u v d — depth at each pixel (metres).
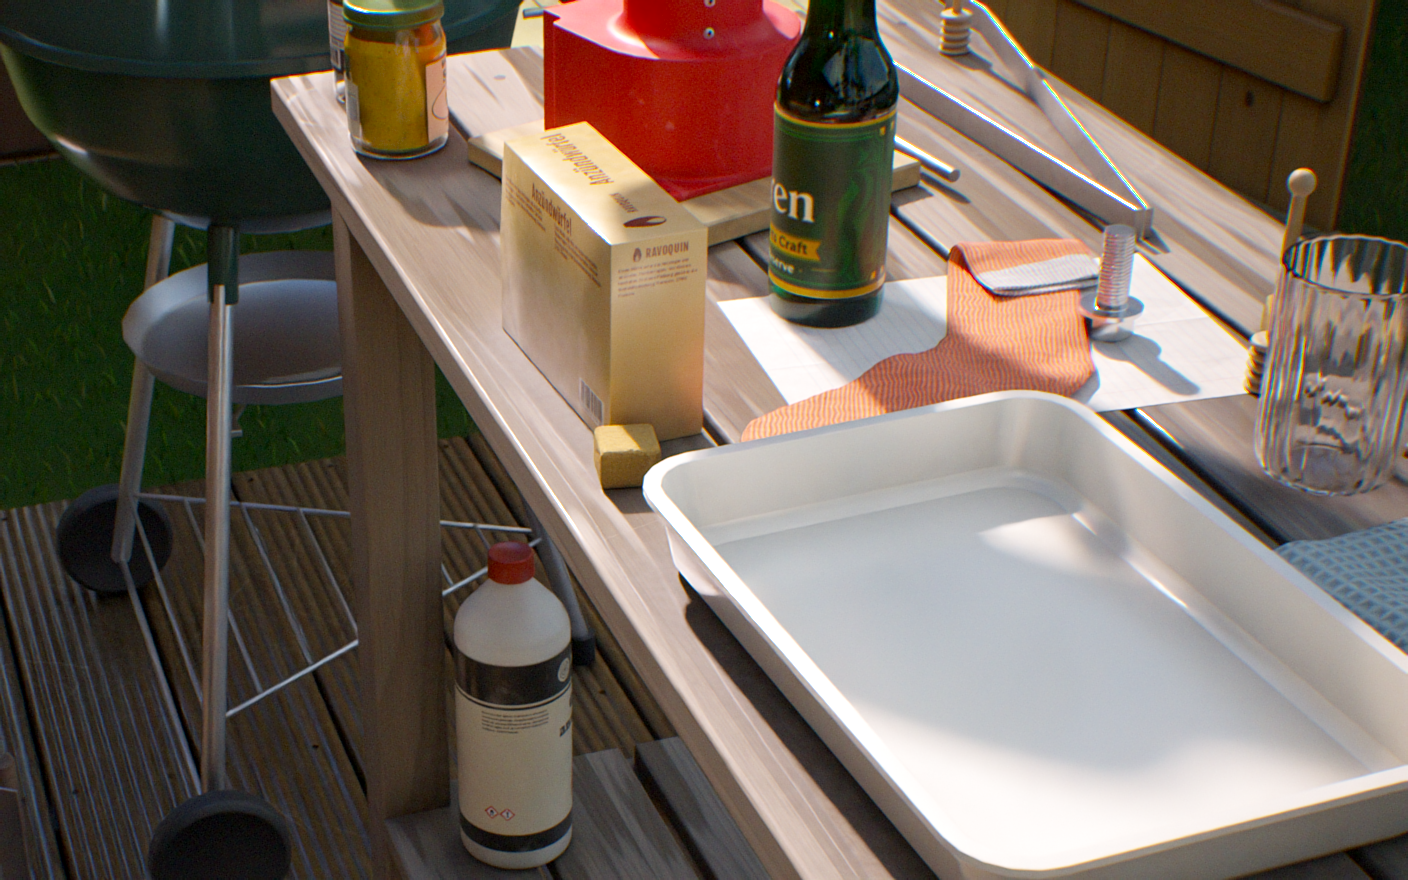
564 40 1.376
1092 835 0.858
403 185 1.420
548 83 1.423
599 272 1.090
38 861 2.262
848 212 1.193
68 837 2.289
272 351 2.223
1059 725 0.916
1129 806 0.871
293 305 2.307
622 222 1.090
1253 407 1.136
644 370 1.108
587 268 1.105
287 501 2.832
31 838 2.292
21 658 2.564
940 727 0.919
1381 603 0.962
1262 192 3.421
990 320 1.221
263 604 2.639
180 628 2.601
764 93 1.339
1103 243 1.183
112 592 2.659
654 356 1.106
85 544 2.620
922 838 0.838
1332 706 0.910
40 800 2.342
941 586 1.006
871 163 1.183
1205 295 1.244
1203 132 3.500
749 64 1.324
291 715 2.451
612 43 1.346
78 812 2.323
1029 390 1.074
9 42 1.932
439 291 1.289
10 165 3.812
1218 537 0.967
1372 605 0.963
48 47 1.898
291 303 2.311
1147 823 0.862
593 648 2.500
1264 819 0.804
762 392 1.171
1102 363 1.182
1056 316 1.211
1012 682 0.943
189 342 2.247
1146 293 1.248
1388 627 0.952
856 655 0.964
